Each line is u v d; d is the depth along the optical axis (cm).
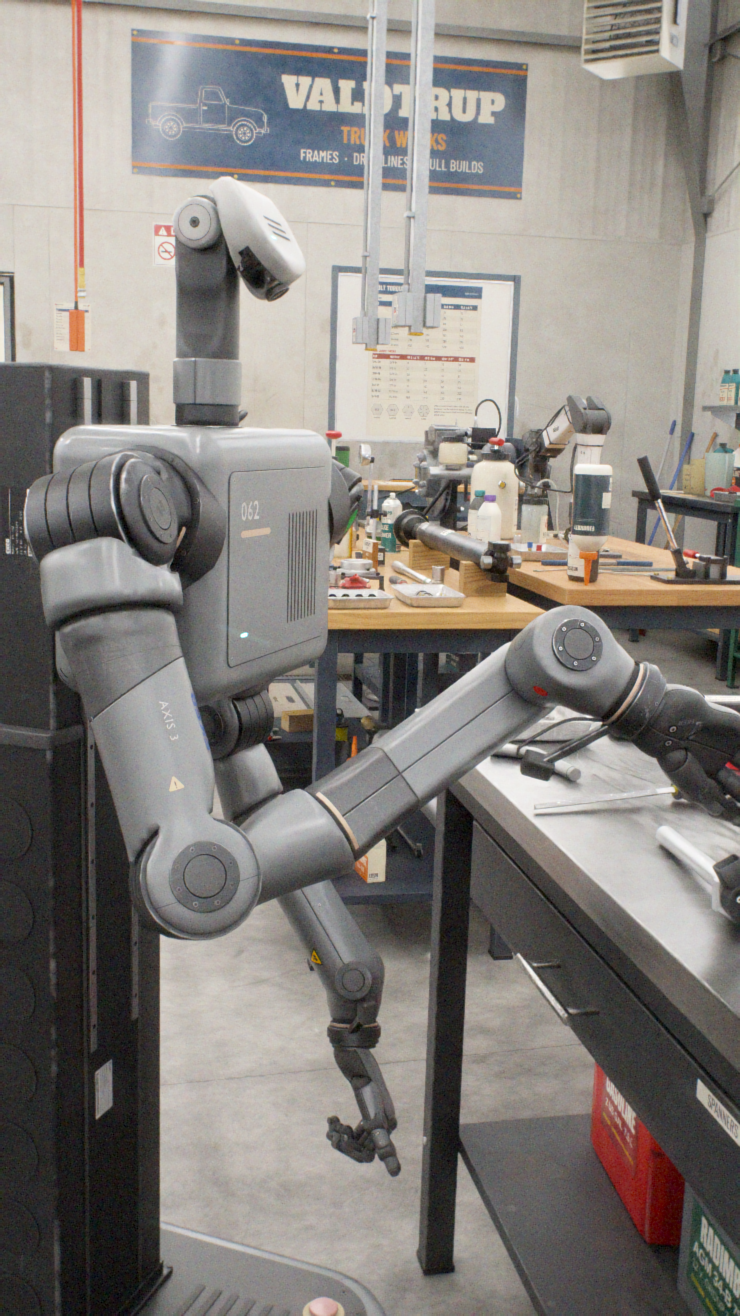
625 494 862.8
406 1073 256.4
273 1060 259.9
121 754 98.2
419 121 414.2
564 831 132.6
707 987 96.8
